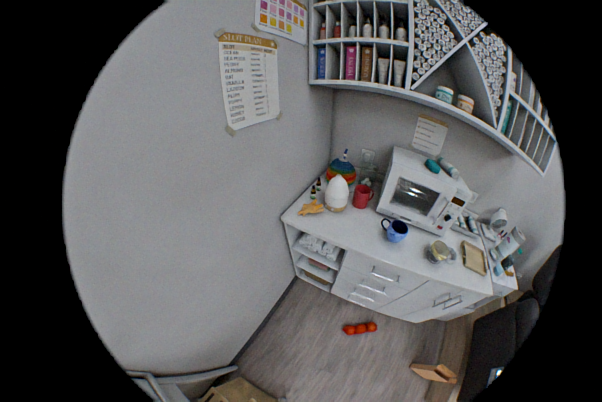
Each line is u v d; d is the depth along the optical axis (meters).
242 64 0.232
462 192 0.392
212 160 0.299
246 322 0.666
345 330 0.874
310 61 0.412
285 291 1.104
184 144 0.217
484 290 0.290
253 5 0.113
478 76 0.143
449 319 0.678
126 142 0.096
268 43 0.243
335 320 0.990
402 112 0.597
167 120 0.159
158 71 0.085
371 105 0.662
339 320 0.988
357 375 0.589
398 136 0.693
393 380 0.483
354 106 0.713
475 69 0.134
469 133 0.427
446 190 0.415
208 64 0.165
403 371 0.526
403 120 0.622
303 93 0.495
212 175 0.314
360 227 0.630
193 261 0.312
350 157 0.939
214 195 0.339
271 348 0.781
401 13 0.150
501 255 0.349
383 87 0.373
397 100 0.570
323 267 0.965
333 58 0.419
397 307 0.732
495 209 0.486
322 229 0.624
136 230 0.151
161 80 0.102
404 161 0.521
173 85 0.131
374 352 0.731
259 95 0.331
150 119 0.124
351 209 0.717
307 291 1.199
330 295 1.168
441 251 0.428
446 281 0.389
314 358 0.735
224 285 0.452
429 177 0.435
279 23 0.212
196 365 0.278
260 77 0.300
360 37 0.273
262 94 0.338
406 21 0.188
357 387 0.499
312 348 0.803
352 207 0.728
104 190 0.072
